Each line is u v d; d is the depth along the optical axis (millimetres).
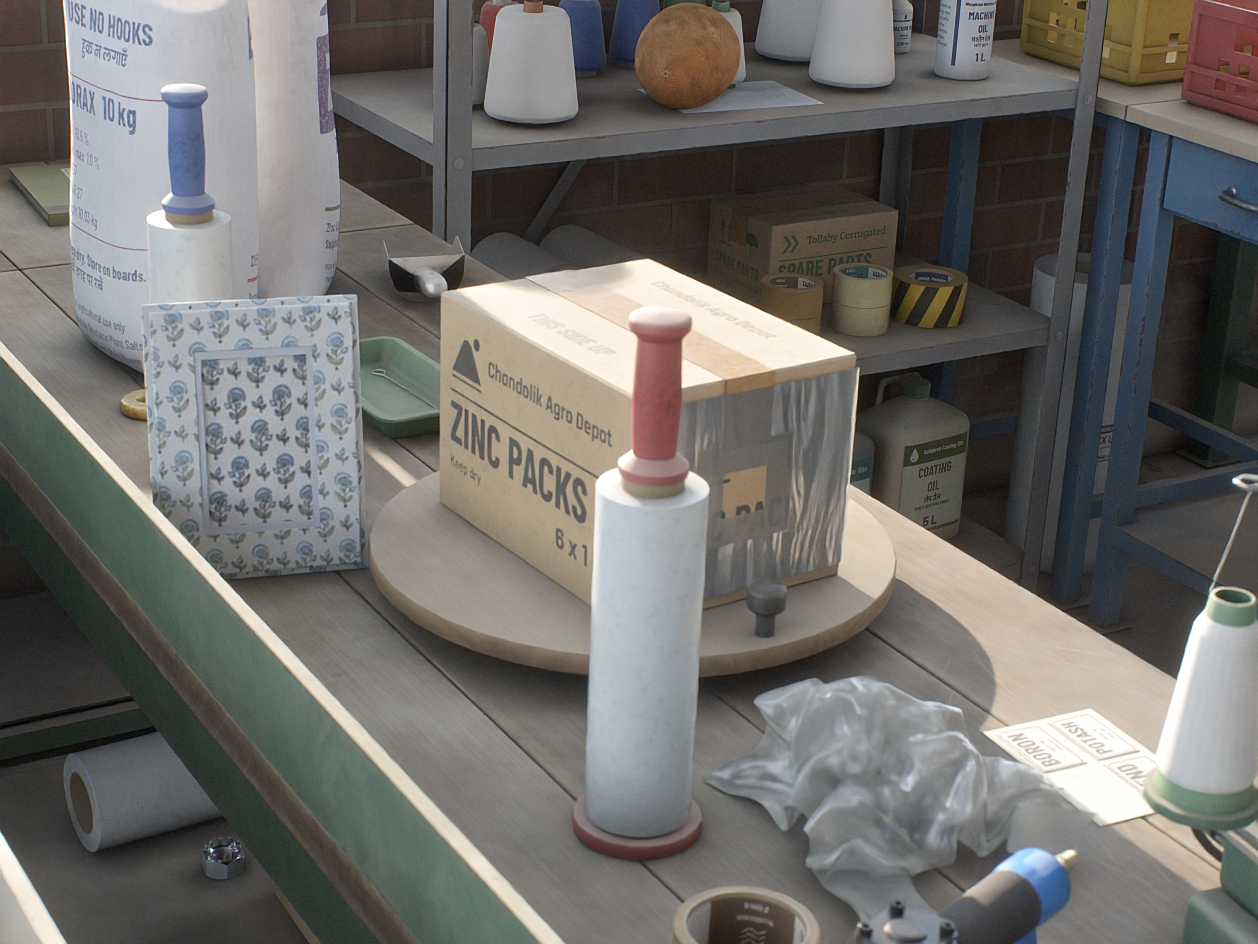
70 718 3056
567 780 1642
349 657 1811
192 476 1905
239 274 2365
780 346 1819
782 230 3656
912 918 1233
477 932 1354
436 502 1996
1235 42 3497
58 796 2855
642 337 1430
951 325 3667
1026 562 3857
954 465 3866
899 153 4030
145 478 2141
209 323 1884
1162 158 3569
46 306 2611
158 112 2259
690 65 3202
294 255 2622
